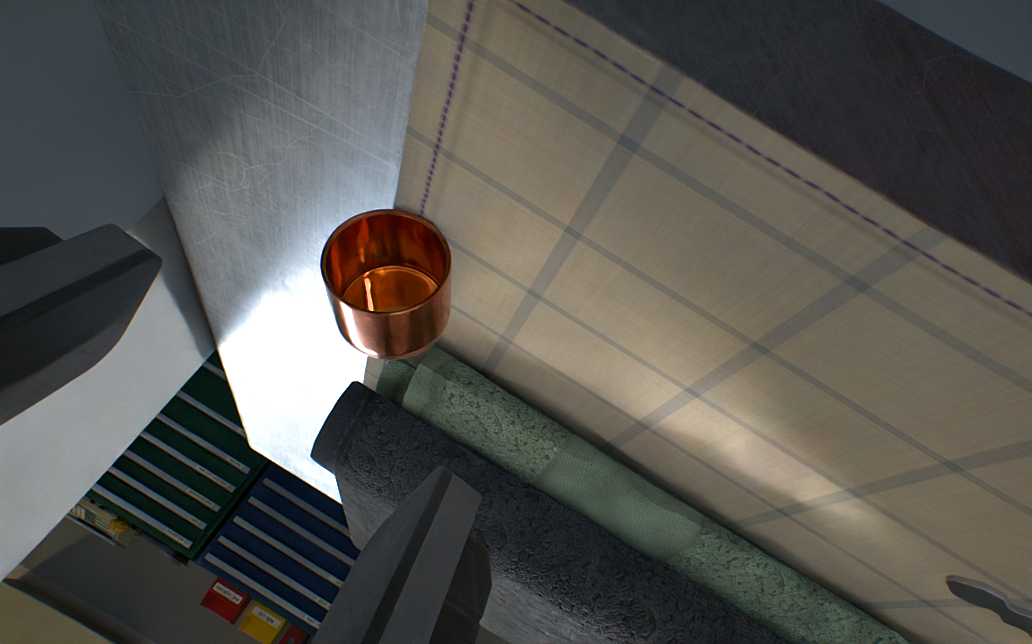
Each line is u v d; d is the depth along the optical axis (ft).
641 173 0.336
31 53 0.709
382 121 0.407
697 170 0.318
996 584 0.466
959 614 0.521
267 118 0.464
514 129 0.355
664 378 0.468
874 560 0.521
